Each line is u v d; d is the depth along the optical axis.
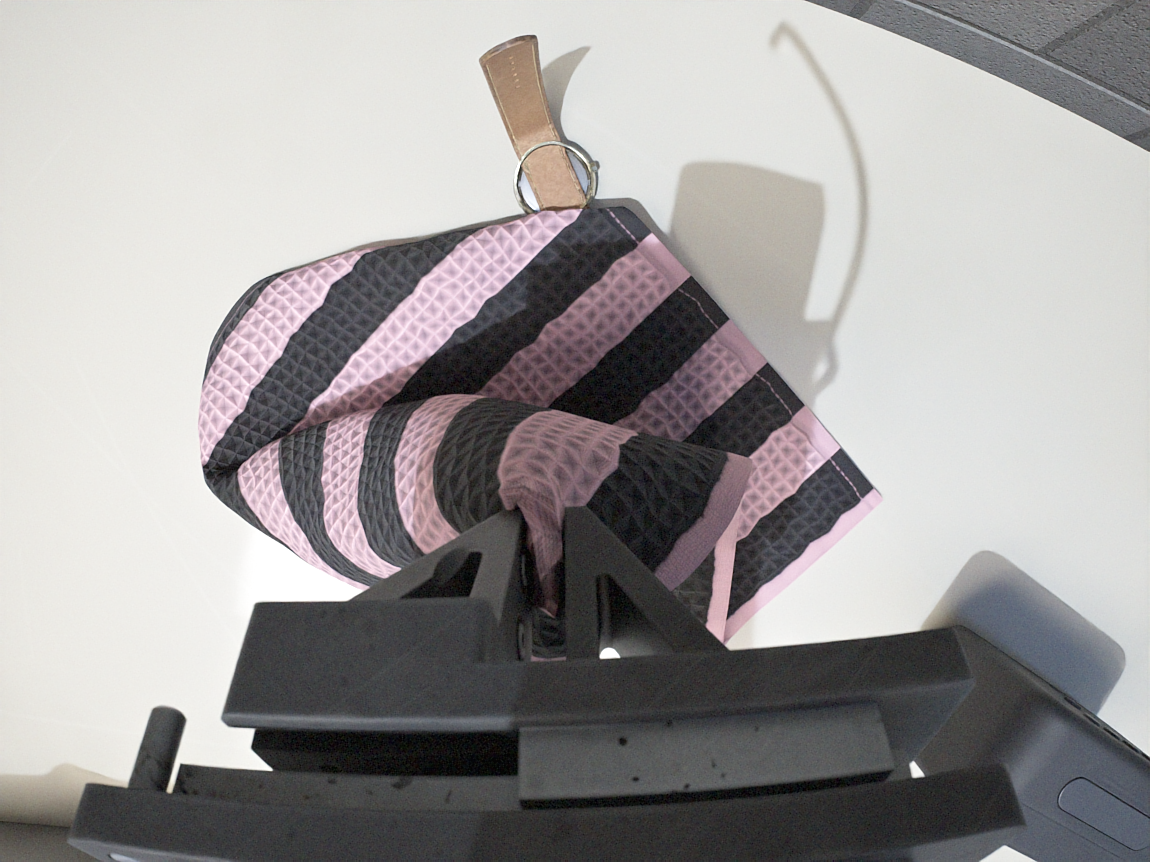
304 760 0.082
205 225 0.273
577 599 0.113
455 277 0.254
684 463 0.160
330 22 0.262
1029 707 0.209
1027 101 0.257
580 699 0.074
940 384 0.273
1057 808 0.203
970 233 0.265
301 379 0.267
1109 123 0.706
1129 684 0.287
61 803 0.313
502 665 0.077
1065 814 0.204
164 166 0.271
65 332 0.281
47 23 0.263
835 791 0.063
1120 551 0.279
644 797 0.068
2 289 0.279
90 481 0.289
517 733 0.075
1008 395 0.273
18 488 0.291
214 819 0.064
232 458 0.263
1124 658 0.286
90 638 0.299
